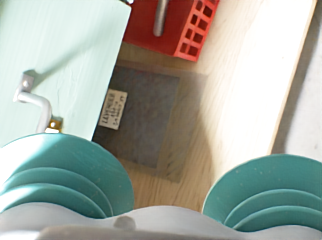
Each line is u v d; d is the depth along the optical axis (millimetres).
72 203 120
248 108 1089
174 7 1203
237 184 132
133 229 61
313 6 1075
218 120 1114
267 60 1087
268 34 1096
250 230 122
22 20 500
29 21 506
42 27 519
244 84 1101
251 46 1108
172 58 1187
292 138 1215
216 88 1128
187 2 1190
